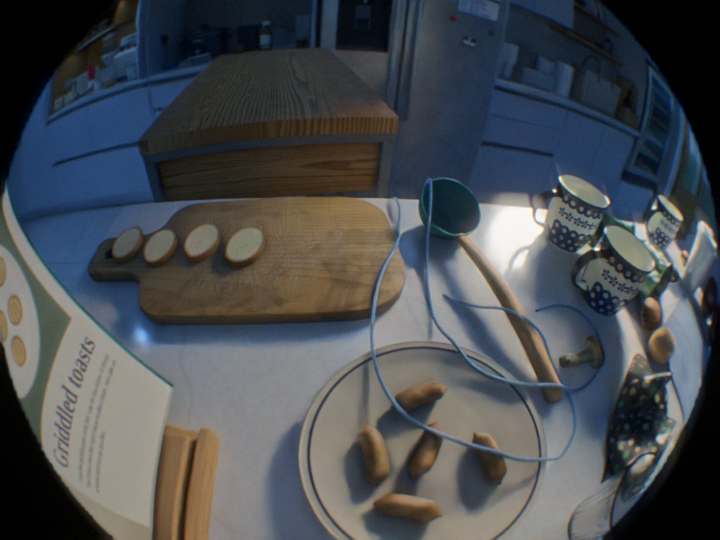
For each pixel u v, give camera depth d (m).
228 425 0.246
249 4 1.619
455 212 0.456
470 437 0.246
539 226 0.486
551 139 1.846
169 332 0.303
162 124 0.551
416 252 0.416
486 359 0.290
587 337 0.303
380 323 0.335
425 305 0.356
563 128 1.782
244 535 0.180
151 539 0.138
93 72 1.367
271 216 0.419
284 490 0.213
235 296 0.322
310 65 0.950
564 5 1.304
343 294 0.335
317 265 0.361
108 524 0.105
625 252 0.353
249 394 0.269
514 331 0.336
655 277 0.345
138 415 0.194
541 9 1.386
